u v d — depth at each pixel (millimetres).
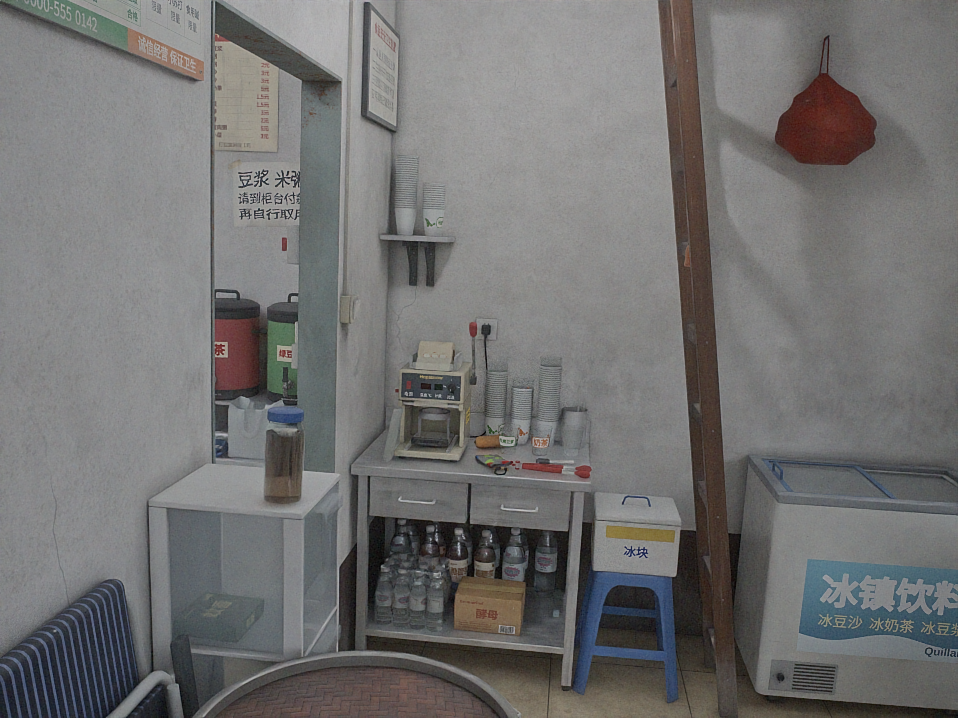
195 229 1633
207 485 1595
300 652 1510
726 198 3192
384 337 3379
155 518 1501
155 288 1489
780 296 3224
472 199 3298
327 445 2723
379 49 2907
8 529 1119
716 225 3211
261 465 2900
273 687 1370
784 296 3223
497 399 3279
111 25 1268
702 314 2674
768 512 2919
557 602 3343
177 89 1520
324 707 1291
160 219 1491
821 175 3141
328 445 2722
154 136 1449
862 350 3221
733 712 2864
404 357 3423
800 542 2815
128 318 1403
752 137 3148
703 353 2692
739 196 3185
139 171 1407
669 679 2951
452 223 3320
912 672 2840
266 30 1916
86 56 1230
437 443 3047
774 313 3236
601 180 3233
